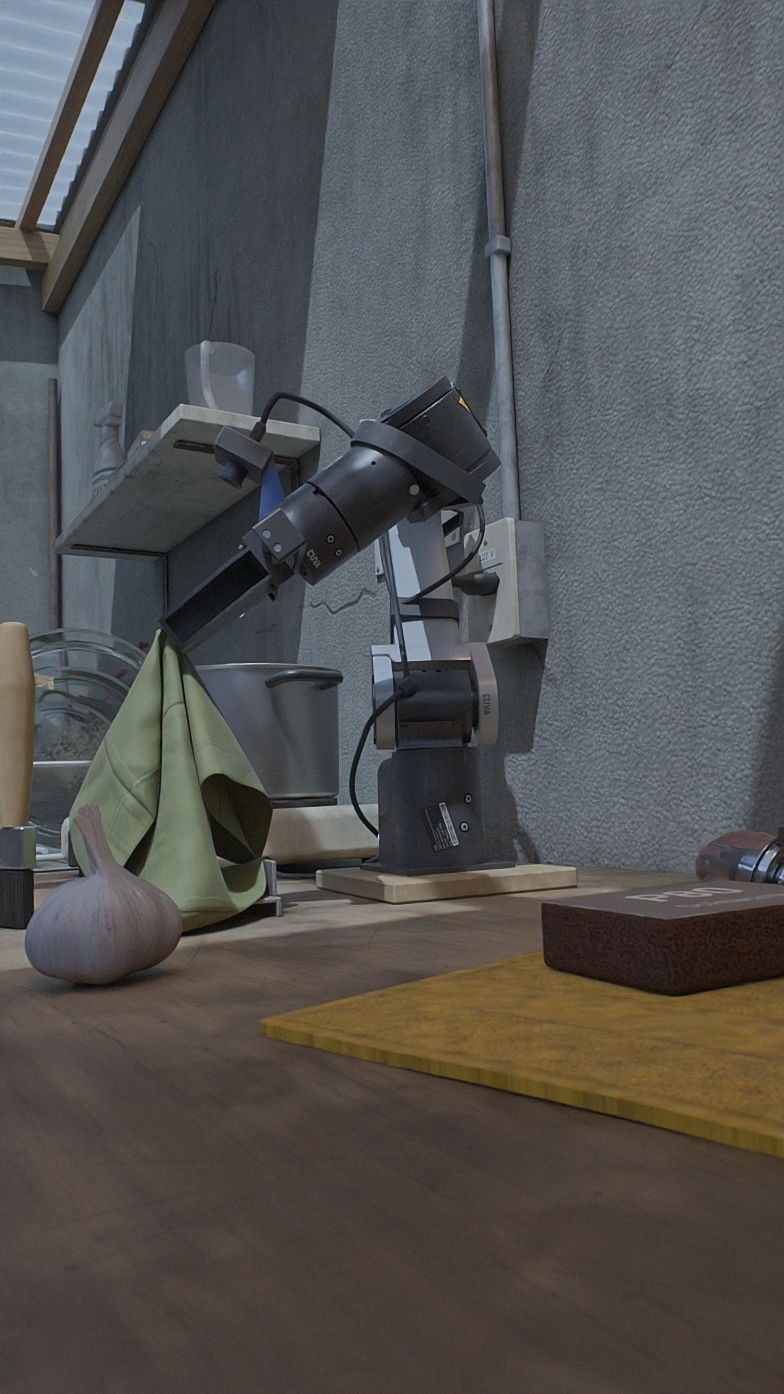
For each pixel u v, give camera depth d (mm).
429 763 712
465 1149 204
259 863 625
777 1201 174
